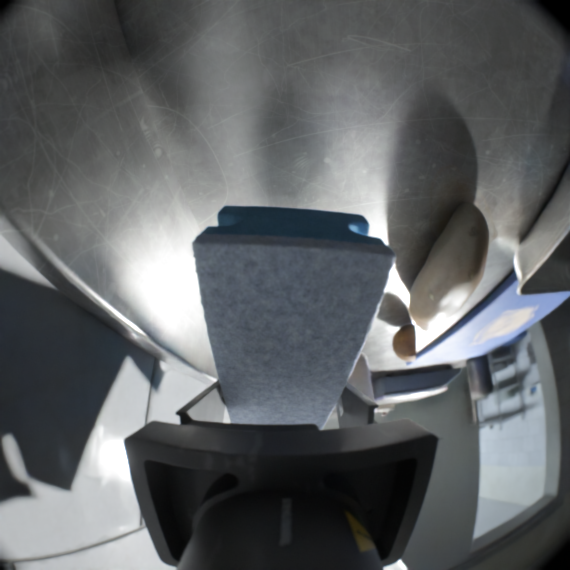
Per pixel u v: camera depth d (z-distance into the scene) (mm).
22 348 52
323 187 146
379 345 406
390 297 261
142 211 105
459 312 293
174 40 65
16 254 52
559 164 75
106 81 59
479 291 241
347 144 118
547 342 938
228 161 132
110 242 84
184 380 185
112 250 85
